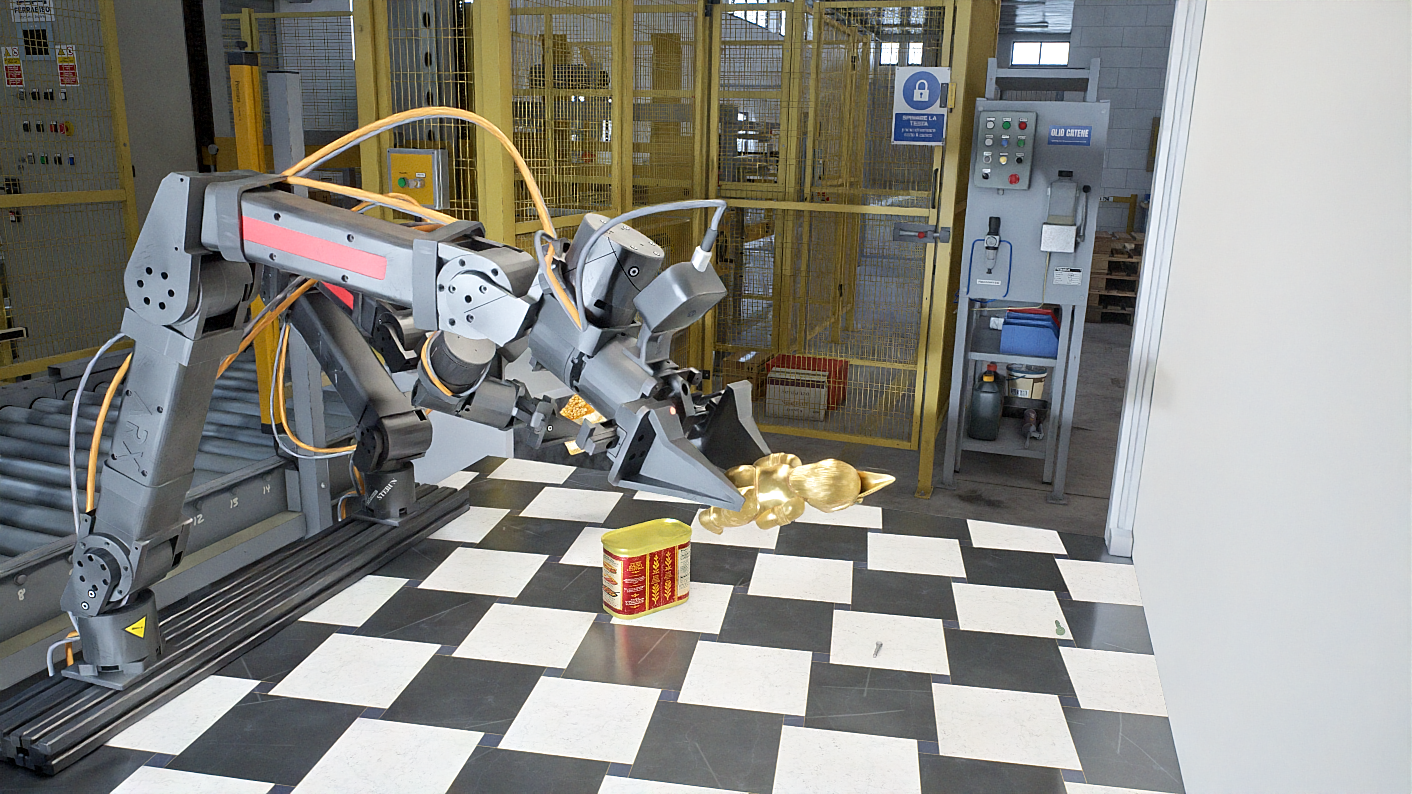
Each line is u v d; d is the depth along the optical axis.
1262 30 0.808
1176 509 0.977
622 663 0.971
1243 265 0.791
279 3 9.182
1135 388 1.233
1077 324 3.794
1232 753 0.664
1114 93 10.043
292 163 2.409
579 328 0.664
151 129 3.839
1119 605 1.122
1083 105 3.608
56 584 2.077
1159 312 1.204
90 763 0.793
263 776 0.785
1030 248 3.783
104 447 2.759
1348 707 0.464
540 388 2.102
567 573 1.167
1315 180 0.612
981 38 4.407
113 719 0.831
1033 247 3.779
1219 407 0.826
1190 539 0.890
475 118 0.747
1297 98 0.675
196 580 2.312
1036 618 1.086
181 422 0.796
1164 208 1.182
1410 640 0.404
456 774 0.795
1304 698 0.529
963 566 1.216
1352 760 0.452
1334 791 0.470
